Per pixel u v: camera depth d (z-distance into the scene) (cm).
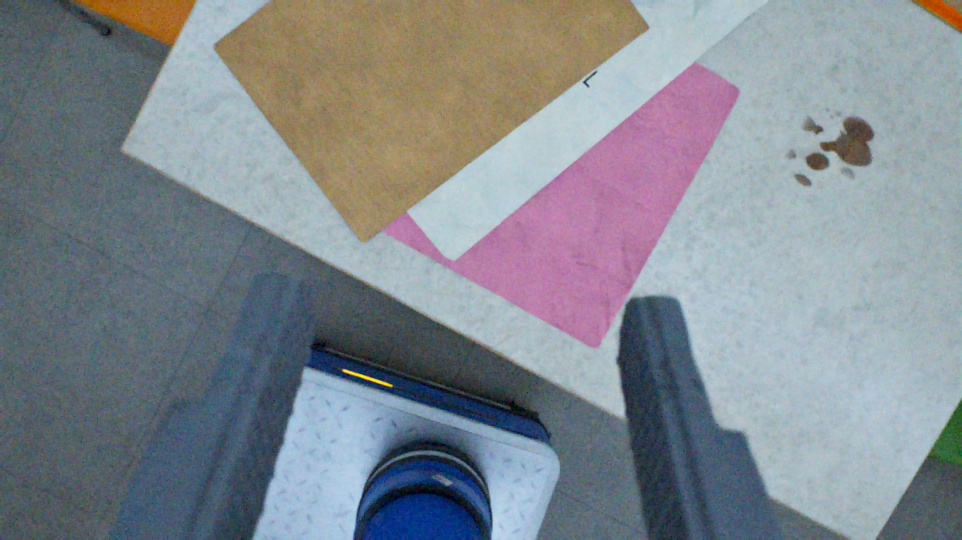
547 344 61.0
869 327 62.5
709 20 58.5
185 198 129.8
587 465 139.9
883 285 62.1
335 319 133.9
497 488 111.0
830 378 62.8
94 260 130.1
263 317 14.3
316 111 57.5
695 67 59.0
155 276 131.1
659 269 60.8
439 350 135.7
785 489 63.8
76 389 132.6
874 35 59.6
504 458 110.5
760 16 58.9
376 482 99.9
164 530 10.5
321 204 58.6
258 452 13.0
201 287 131.8
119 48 126.2
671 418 13.0
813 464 63.6
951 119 60.8
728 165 60.1
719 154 60.0
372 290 133.7
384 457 109.4
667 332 14.8
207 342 133.0
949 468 144.5
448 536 86.6
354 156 58.1
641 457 14.2
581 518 141.1
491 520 102.1
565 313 60.7
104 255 130.2
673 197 60.0
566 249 60.1
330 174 58.1
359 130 57.8
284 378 14.3
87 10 125.1
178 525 10.5
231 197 58.1
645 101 58.9
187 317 132.3
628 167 59.6
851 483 64.1
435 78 57.6
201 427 12.0
